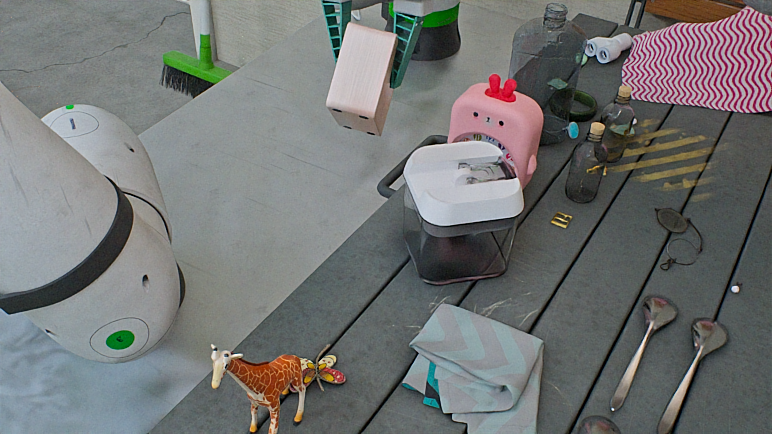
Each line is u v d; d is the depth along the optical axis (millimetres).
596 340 731
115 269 593
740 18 1084
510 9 1621
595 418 651
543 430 649
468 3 1670
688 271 811
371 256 812
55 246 550
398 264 804
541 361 699
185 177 1104
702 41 1103
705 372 705
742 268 818
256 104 1267
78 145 726
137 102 2037
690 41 1114
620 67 1164
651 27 1475
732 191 926
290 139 1190
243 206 1057
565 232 854
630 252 832
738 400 681
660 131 1026
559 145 990
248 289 932
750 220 884
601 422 644
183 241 996
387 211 872
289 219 1039
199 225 1022
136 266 612
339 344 715
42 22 2384
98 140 739
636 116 1054
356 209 1061
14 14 2421
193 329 879
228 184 1095
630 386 688
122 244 594
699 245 845
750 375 704
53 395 801
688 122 1046
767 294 788
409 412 659
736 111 1071
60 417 780
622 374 699
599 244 840
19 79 2108
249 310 905
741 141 1014
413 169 761
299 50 1421
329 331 727
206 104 1261
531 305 764
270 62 1381
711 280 802
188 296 920
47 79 2114
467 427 652
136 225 621
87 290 582
